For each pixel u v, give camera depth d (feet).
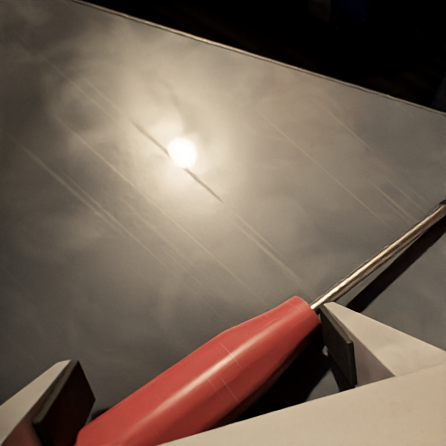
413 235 0.538
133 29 0.585
